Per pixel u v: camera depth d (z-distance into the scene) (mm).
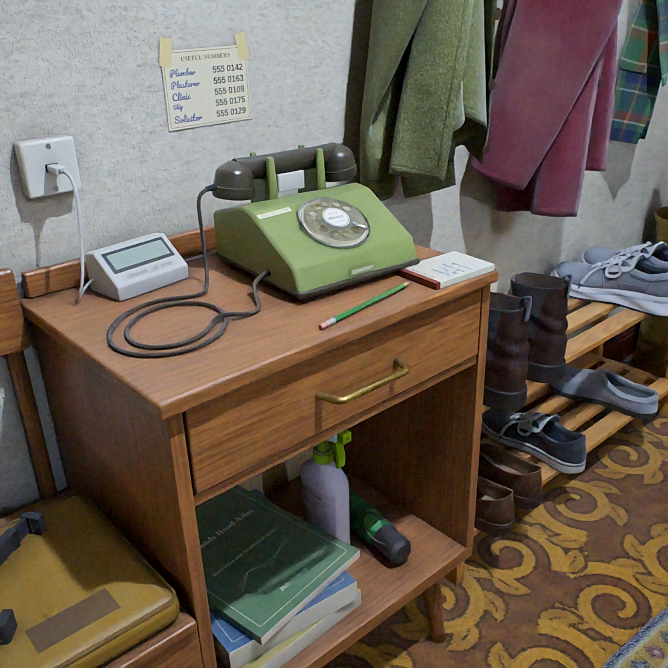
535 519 1578
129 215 1012
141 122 982
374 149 1187
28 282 923
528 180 1398
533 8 1274
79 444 956
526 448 1608
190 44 995
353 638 1048
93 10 896
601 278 1660
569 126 1367
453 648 1273
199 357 769
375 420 1274
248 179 950
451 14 1045
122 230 1012
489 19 1114
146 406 703
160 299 908
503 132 1355
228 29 1026
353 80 1207
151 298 924
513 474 1428
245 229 948
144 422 754
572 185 1407
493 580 1418
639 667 1218
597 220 1895
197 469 751
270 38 1076
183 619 812
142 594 795
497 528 1361
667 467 1734
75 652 728
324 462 1121
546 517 1582
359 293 921
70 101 911
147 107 981
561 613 1337
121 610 775
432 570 1150
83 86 916
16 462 1010
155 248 967
